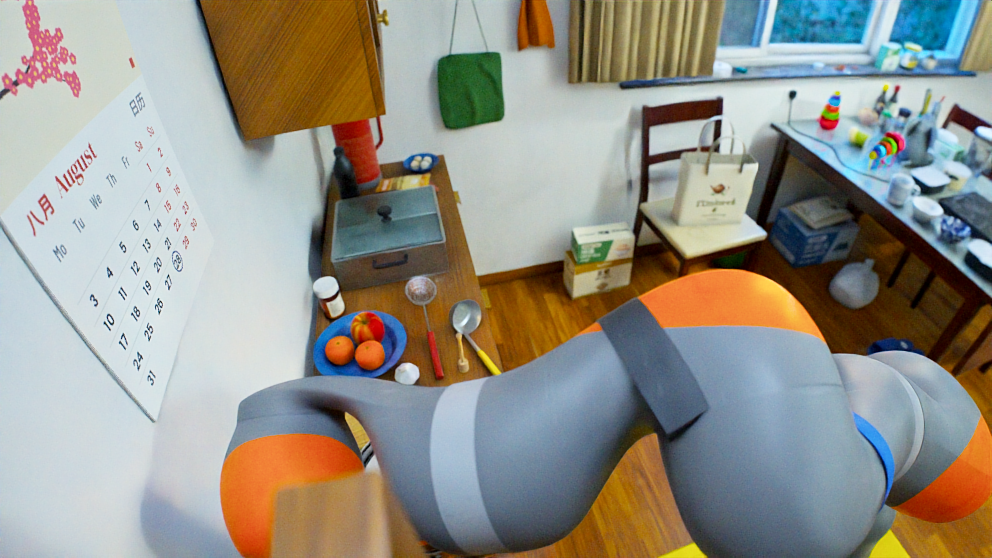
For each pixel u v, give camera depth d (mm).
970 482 429
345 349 1037
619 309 365
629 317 348
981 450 438
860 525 269
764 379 284
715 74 2053
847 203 2667
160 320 501
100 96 427
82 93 396
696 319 325
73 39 381
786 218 2550
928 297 2346
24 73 313
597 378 332
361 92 858
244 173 870
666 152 2170
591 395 328
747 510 264
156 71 563
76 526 306
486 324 1153
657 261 2626
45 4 337
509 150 2066
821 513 252
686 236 2045
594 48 1777
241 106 812
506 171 2127
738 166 1917
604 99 2017
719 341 308
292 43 771
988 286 1336
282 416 406
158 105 563
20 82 309
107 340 398
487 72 1776
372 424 373
